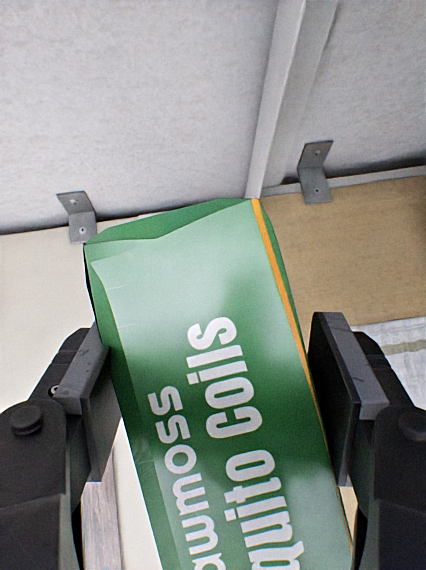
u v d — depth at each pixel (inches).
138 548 14.03
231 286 3.49
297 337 3.46
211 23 10.35
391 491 2.29
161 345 3.58
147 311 3.57
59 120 12.59
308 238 16.38
